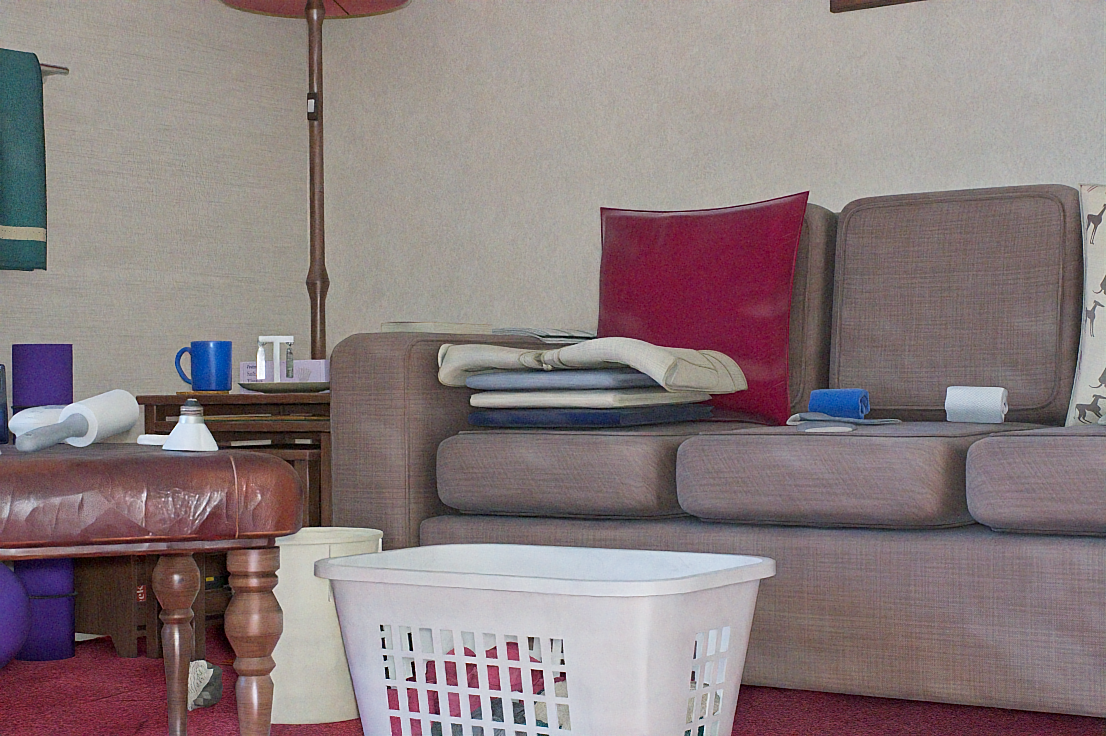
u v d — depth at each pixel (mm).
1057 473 2327
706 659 2280
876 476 2470
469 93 3996
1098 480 2297
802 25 3534
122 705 2916
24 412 2331
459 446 2882
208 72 4007
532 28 3900
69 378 3471
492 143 3959
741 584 2331
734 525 2646
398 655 2367
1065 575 2319
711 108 3649
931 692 2422
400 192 4106
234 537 1988
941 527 2484
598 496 2728
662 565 2531
